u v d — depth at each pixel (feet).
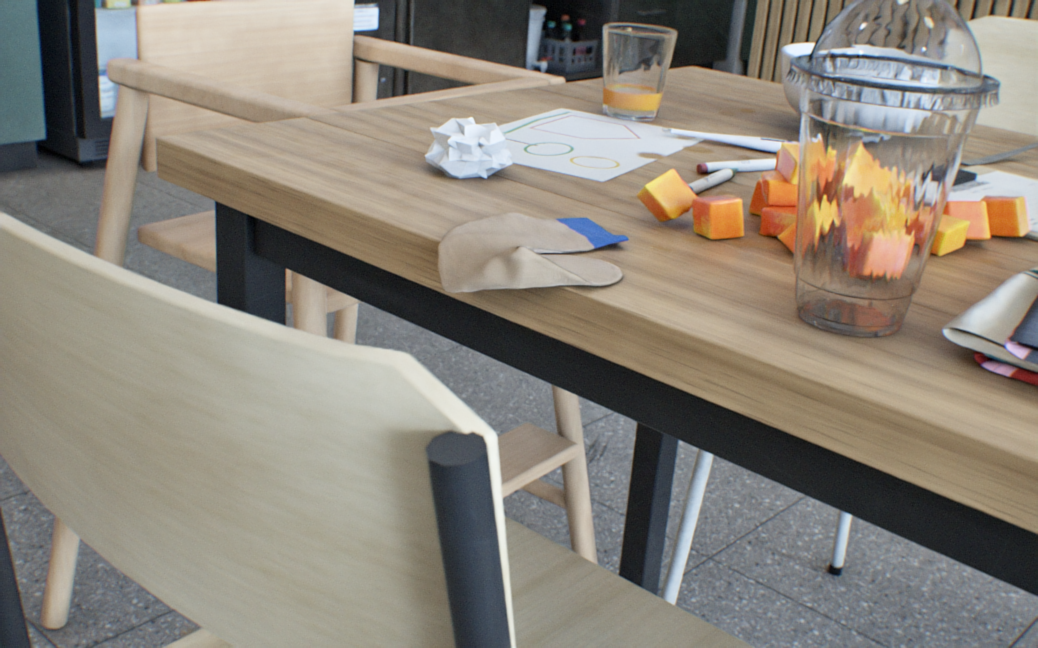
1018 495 1.639
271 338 1.209
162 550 1.565
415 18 13.679
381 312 8.572
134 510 1.566
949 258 2.448
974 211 2.515
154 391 1.381
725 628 5.307
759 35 11.425
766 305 2.107
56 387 1.566
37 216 10.072
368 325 8.326
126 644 4.915
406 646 1.334
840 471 1.968
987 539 1.818
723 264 2.307
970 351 1.969
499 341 2.450
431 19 13.864
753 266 2.309
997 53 4.659
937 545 1.878
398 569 1.275
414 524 1.226
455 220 2.455
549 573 2.968
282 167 2.749
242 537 1.414
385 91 13.850
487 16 14.521
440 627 1.288
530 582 2.925
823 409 1.819
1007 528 1.793
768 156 3.203
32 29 10.782
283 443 1.276
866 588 5.684
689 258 2.327
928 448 1.715
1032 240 2.617
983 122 4.704
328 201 2.530
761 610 5.455
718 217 2.429
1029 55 4.598
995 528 1.806
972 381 1.850
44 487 1.803
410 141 3.077
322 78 4.816
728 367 1.922
